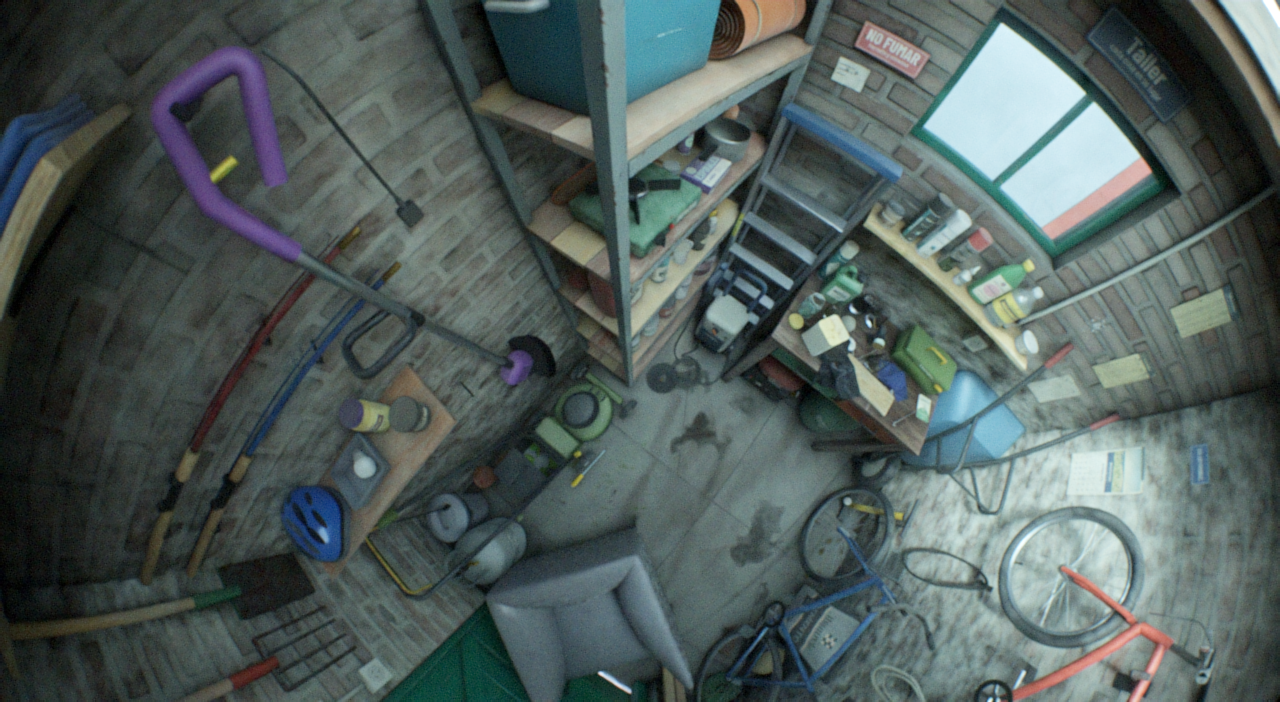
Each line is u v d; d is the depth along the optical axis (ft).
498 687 2.905
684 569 5.268
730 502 5.698
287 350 1.399
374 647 1.934
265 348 1.236
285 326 1.309
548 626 3.356
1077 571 1.276
